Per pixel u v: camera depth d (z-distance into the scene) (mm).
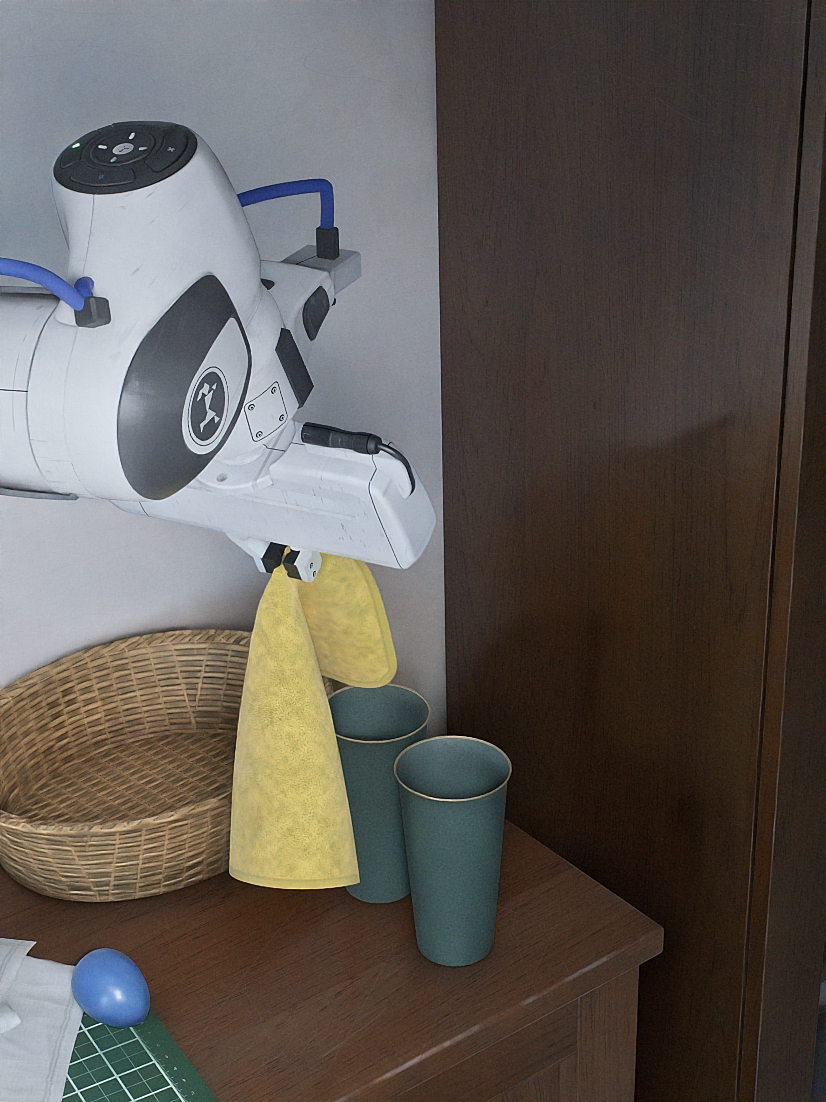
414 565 1770
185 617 1632
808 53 1266
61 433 909
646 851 1651
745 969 1594
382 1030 1263
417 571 1775
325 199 1124
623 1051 1392
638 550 1545
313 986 1303
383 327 1653
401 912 1371
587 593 1613
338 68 1536
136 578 1588
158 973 1318
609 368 1509
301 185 1113
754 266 1356
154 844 1359
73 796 1496
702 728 1545
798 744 1495
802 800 1524
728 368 1406
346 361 1642
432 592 1796
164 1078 1223
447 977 1308
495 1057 1305
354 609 1220
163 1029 1264
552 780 1731
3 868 1427
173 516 1155
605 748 1655
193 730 1573
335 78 1538
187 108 1467
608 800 1673
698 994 1651
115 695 1550
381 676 1252
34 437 915
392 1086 1232
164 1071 1229
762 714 1488
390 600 1767
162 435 910
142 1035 1259
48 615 1548
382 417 1687
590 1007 1350
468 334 1640
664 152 1394
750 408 1400
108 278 915
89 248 920
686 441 1463
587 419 1548
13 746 1486
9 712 1483
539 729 1724
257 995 1296
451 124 1577
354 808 1340
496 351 1616
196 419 926
